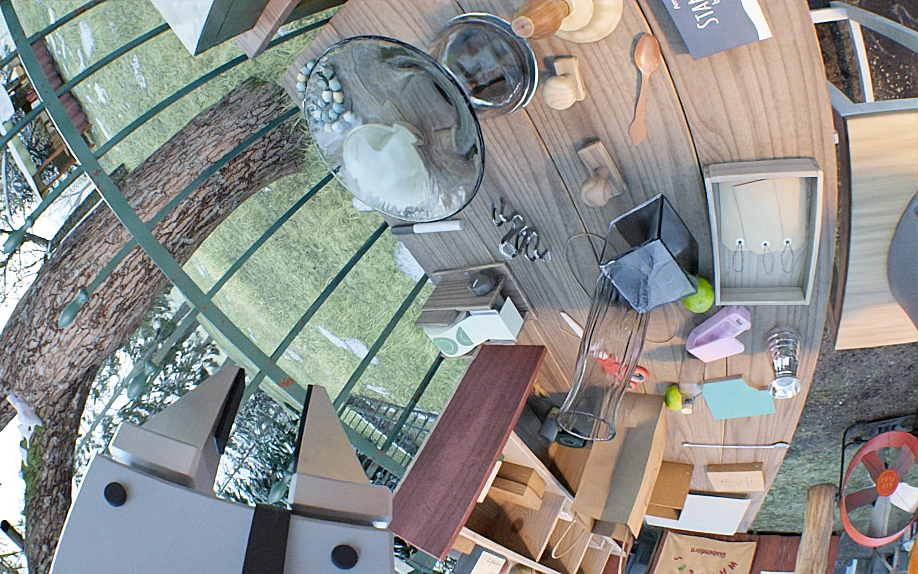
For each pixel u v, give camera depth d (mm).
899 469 735
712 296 357
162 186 1281
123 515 52
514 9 273
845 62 437
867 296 268
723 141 262
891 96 369
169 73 1881
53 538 743
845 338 326
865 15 226
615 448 571
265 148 1652
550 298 552
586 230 435
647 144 311
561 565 801
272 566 58
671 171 316
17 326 837
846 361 1025
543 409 840
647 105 282
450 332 556
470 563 582
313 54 409
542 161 391
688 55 225
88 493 50
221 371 118
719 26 179
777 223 272
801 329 331
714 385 481
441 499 522
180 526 58
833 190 211
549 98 268
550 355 662
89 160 451
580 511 507
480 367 700
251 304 4855
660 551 3443
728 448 589
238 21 291
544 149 379
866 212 219
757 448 538
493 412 601
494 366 681
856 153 194
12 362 790
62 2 1614
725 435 565
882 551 1629
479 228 518
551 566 813
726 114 242
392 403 4834
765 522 2562
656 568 3264
